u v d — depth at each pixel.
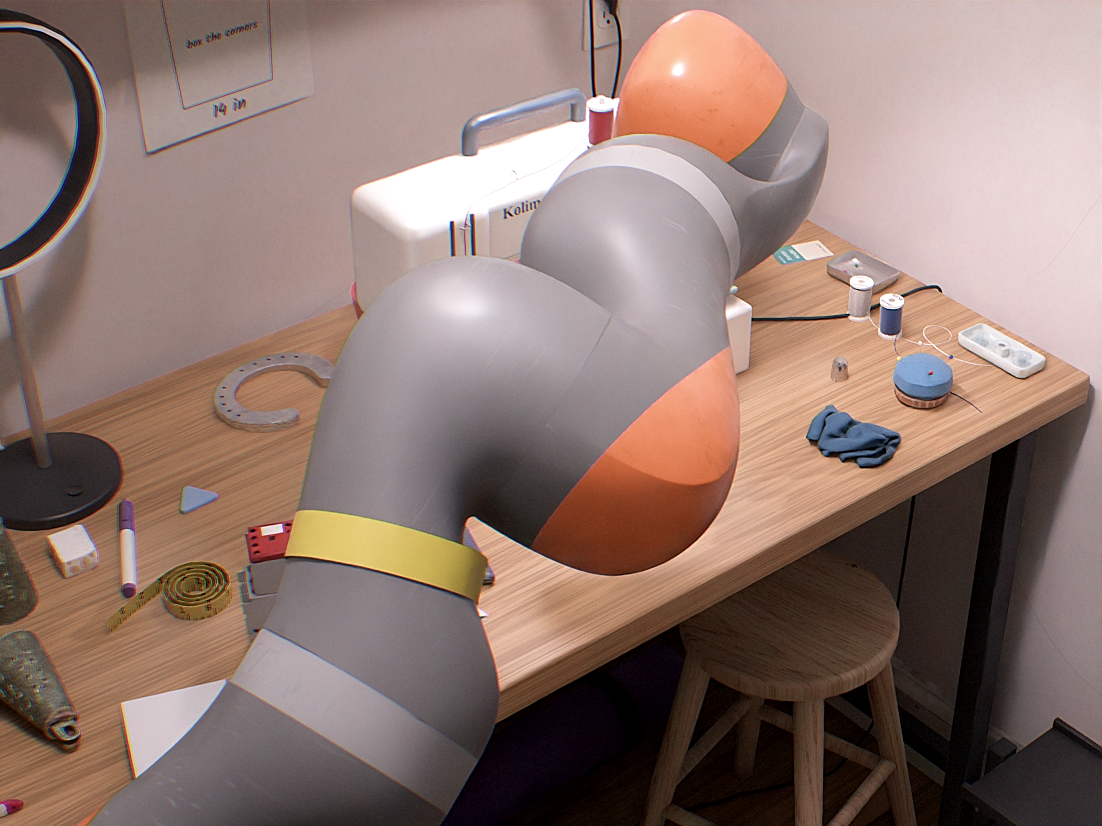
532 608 1.549
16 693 1.314
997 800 2.072
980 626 2.167
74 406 1.718
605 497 0.926
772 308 2.024
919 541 2.338
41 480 1.562
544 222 1.070
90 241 1.648
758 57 1.262
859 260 2.132
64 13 1.513
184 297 1.769
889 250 2.168
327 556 0.867
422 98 1.896
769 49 2.177
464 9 1.882
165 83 1.631
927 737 2.346
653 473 0.932
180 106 1.656
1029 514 2.177
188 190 1.714
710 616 2.033
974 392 1.931
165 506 1.591
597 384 0.921
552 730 2.320
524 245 1.084
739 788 2.428
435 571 0.882
